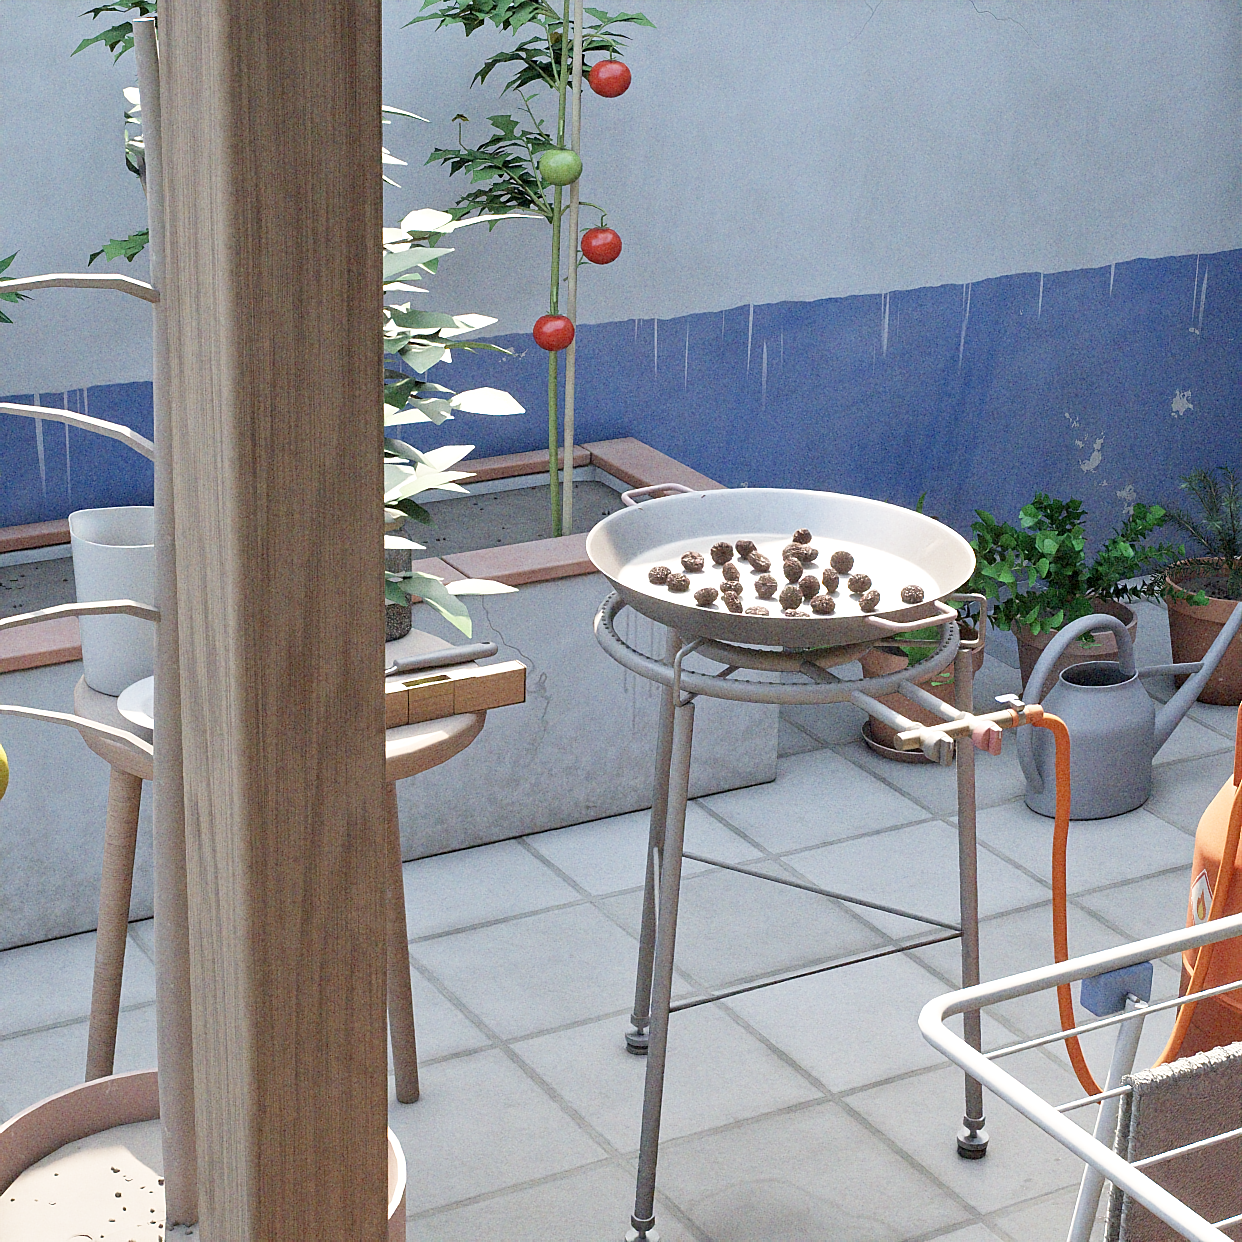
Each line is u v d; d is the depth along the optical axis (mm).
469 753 3919
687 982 3616
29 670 3532
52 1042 3427
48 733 3574
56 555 3974
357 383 1454
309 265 1418
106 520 2911
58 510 4004
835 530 3145
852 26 4427
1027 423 4884
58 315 3908
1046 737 4093
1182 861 3998
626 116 4270
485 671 2857
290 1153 1594
